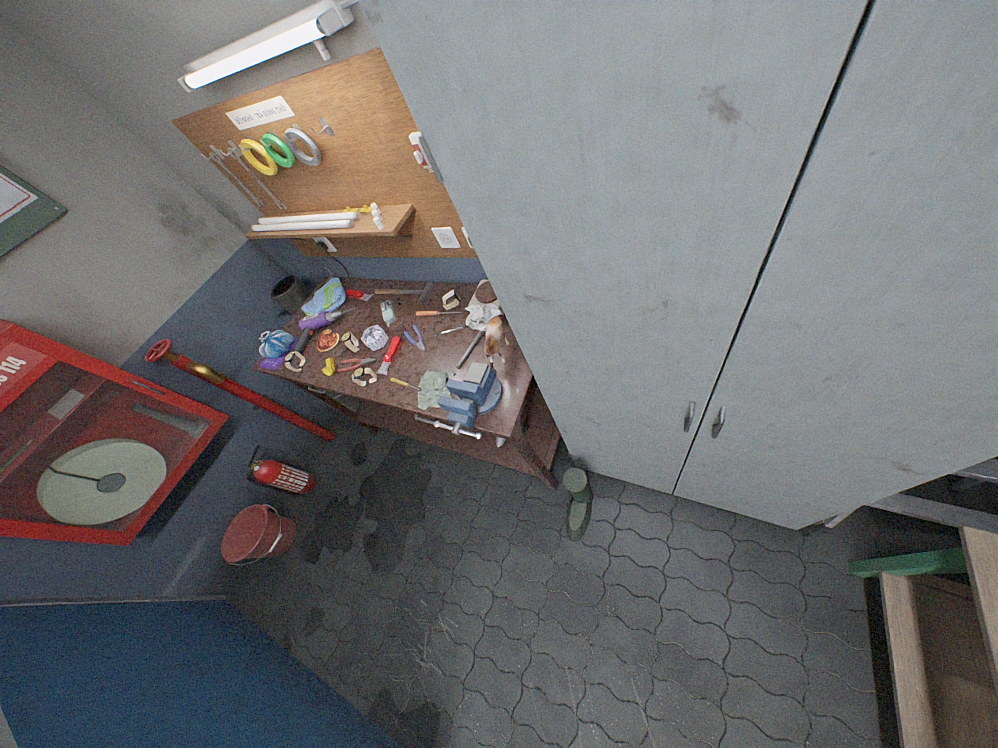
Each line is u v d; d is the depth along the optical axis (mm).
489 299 1241
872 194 334
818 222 371
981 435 554
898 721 938
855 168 322
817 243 390
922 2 235
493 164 446
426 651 1512
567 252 528
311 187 1269
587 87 340
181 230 1571
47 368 1164
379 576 1748
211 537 1862
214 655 1447
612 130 364
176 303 1592
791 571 1296
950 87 262
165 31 962
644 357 692
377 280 1662
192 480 1747
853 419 629
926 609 1020
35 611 1302
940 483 1304
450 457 1991
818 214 365
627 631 1344
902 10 241
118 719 1017
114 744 945
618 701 1250
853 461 750
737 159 348
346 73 862
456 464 1955
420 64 376
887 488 797
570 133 381
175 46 991
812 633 1197
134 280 1462
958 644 970
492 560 1627
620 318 616
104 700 1059
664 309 559
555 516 1647
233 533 1908
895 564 1029
